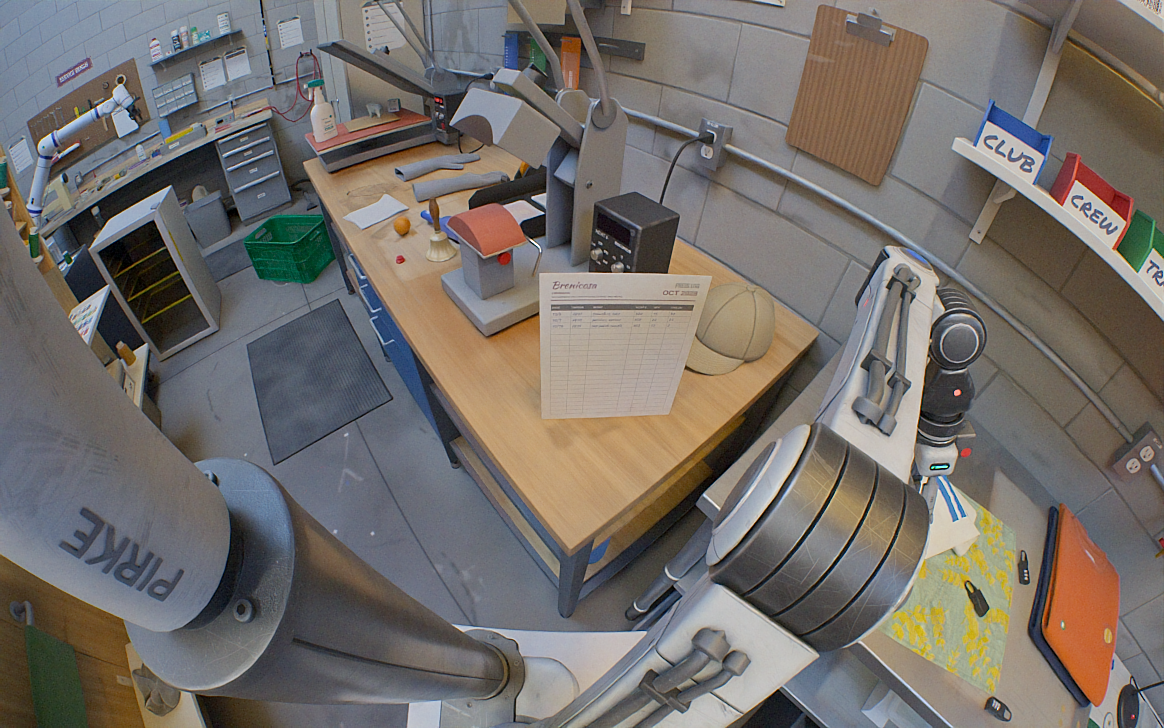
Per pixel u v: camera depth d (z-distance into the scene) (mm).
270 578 56
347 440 1531
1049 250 402
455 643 171
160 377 1635
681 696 113
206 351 1797
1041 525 445
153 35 1494
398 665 101
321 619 64
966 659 323
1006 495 497
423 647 123
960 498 497
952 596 390
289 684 56
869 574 91
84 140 1505
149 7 1296
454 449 1372
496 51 1327
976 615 363
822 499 102
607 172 779
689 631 119
